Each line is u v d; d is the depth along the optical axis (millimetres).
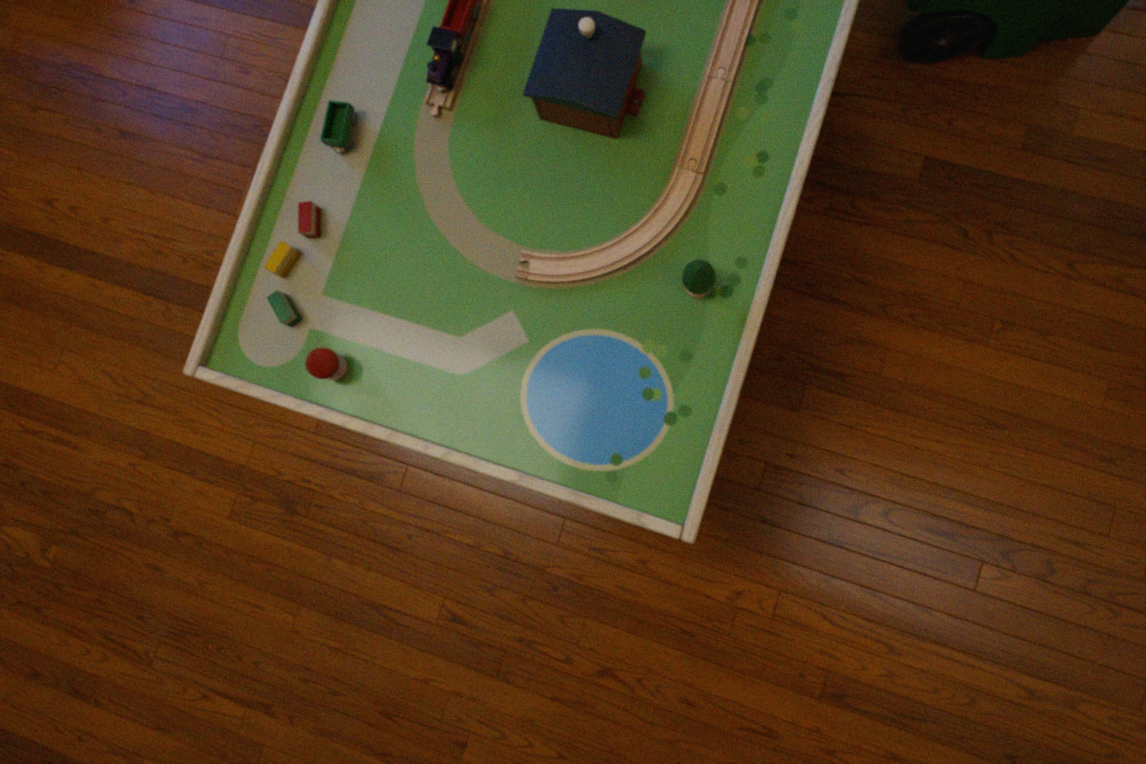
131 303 1689
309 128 1178
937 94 1532
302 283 1149
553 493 1044
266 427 1617
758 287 1046
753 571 1464
